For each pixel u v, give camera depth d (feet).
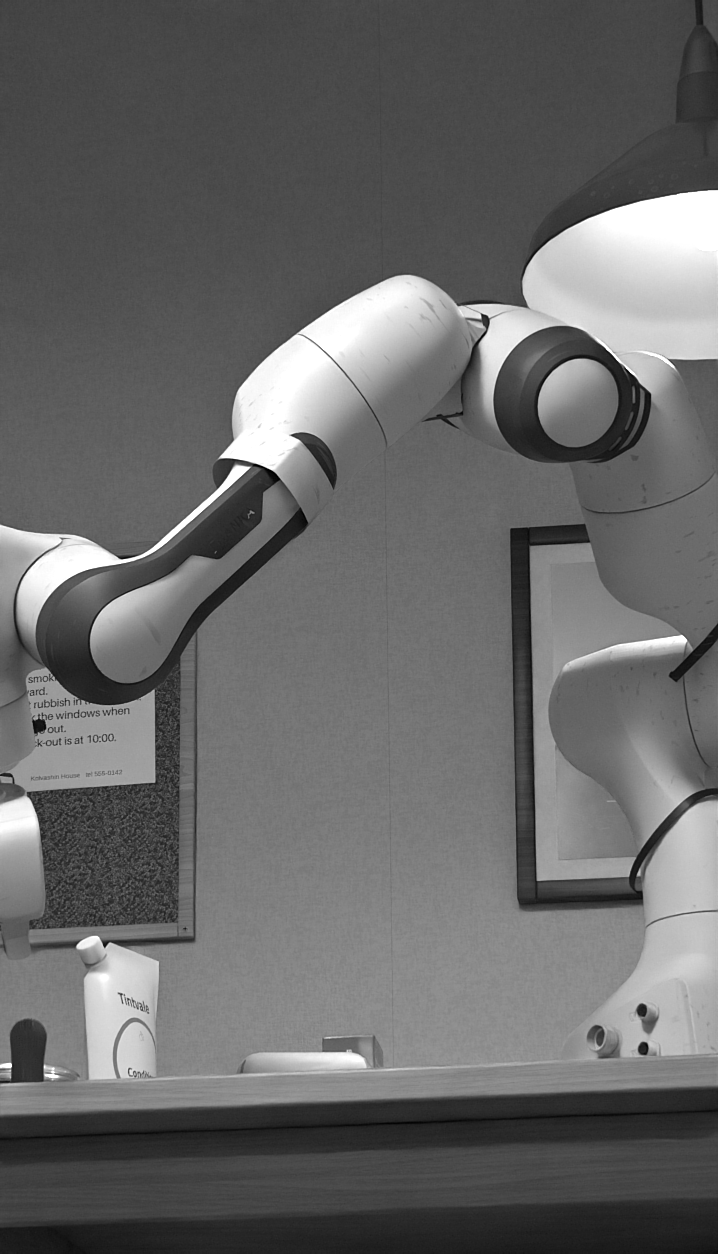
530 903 12.470
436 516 13.078
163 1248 9.779
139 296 13.608
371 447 8.087
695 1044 8.282
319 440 7.924
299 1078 7.910
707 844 8.508
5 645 7.869
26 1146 8.195
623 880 12.380
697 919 8.449
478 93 13.681
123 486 13.331
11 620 7.893
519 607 12.808
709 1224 9.468
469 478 13.110
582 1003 12.331
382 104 13.733
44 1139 8.194
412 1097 7.853
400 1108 7.922
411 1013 12.419
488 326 8.266
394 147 13.657
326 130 13.733
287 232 13.602
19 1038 8.285
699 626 8.539
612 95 13.582
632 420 8.265
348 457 8.021
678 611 8.533
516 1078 7.829
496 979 12.412
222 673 12.995
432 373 8.092
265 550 7.848
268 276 13.547
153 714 12.942
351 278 13.486
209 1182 8.094
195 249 13.641
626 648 8.826
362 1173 8.043
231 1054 12.473
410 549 13.048
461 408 8.261
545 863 12.472
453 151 13.609
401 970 12.481
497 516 13.038
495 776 12.680
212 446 13.330
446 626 12.916
